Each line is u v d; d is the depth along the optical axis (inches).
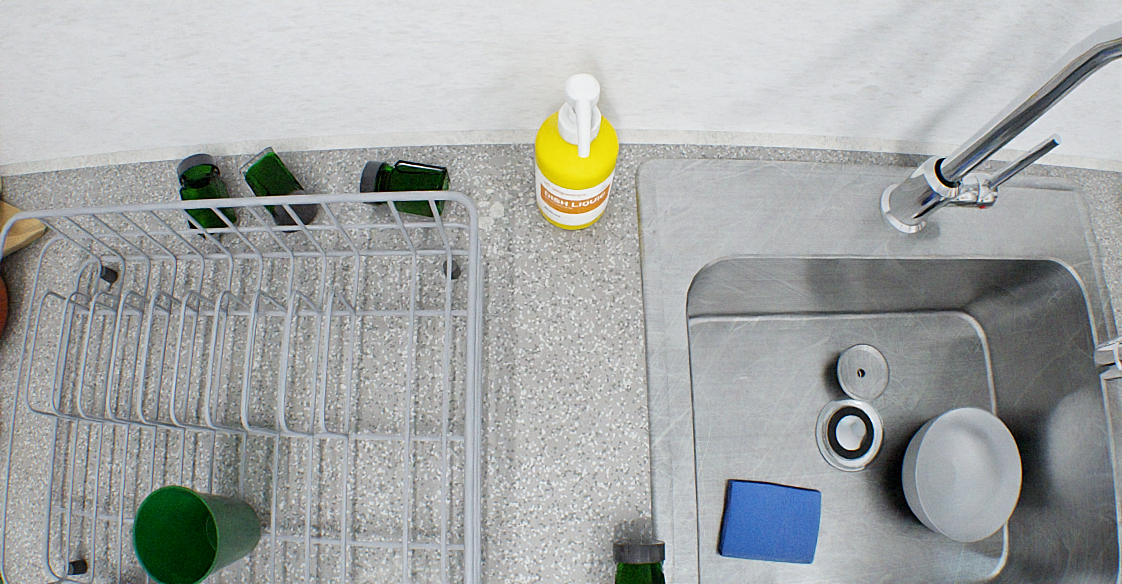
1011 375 25.07
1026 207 21.79
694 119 21.63
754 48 17.58
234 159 22.24
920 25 15.86
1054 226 21.56
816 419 25.99
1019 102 14.24
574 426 19.41
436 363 19.99
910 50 17.04
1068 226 21.57
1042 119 20.02
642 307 20.58
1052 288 22.34
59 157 22.13
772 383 26.48
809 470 25.32
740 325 27.26
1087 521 19.55
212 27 15.87
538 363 20.01
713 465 25.44
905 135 22.06
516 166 22.10
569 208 19.52
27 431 18.96
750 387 26.43
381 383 19.78
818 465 25.38
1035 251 21.21
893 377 26.52
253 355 20.00
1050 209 21.79
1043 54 16.31
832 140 22.41
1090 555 19.07
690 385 19.72
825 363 26.74
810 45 17.26
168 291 20.65
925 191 19.03
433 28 16.77
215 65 17.60
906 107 20.16
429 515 18.55
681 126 22.12
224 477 18.75
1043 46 15.93
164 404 19.43
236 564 17.91
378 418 19.44
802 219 21.47
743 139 22.40
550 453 19.16
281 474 18.84
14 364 19.71
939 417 23.58
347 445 18.30
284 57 17.58
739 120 21.61
